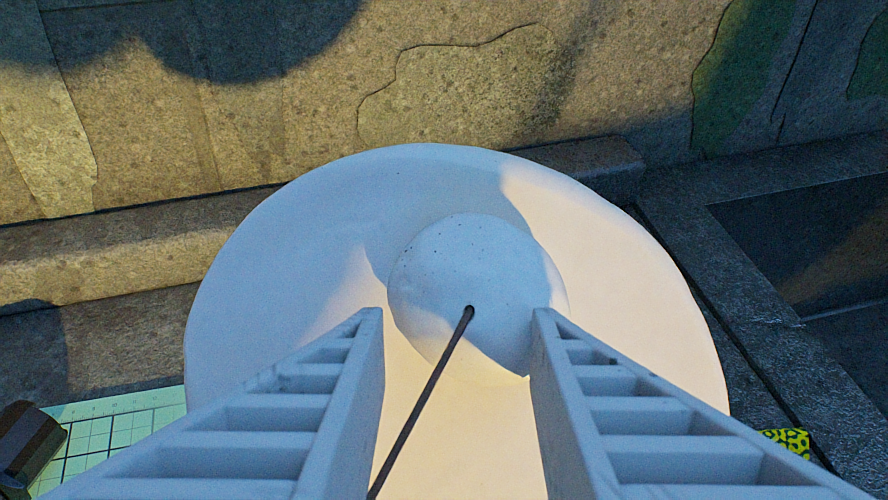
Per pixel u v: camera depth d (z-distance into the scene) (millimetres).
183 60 457
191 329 165
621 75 572
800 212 673
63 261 481
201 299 164
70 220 506
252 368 165
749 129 663
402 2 472
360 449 99
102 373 470
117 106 466
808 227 695
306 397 93
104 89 455
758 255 705
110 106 465
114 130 478
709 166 661
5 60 423
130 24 431
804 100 657
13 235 493
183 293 524
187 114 485
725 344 505
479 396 157
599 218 148
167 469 82
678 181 643
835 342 803
